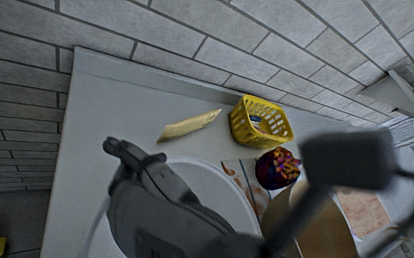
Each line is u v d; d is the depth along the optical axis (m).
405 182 1.729
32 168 0.715
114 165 0.324
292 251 0.298
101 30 0.329
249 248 0.095
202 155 0.434
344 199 0.670
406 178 0.056
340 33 0.440
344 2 0.374
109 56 0.366
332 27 0.421
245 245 0.097
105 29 0.328
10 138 0.535
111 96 0.384
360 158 0.059
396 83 0.627
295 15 0.377
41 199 0.904
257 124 0.605
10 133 0.516
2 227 0.798
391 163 0.056
